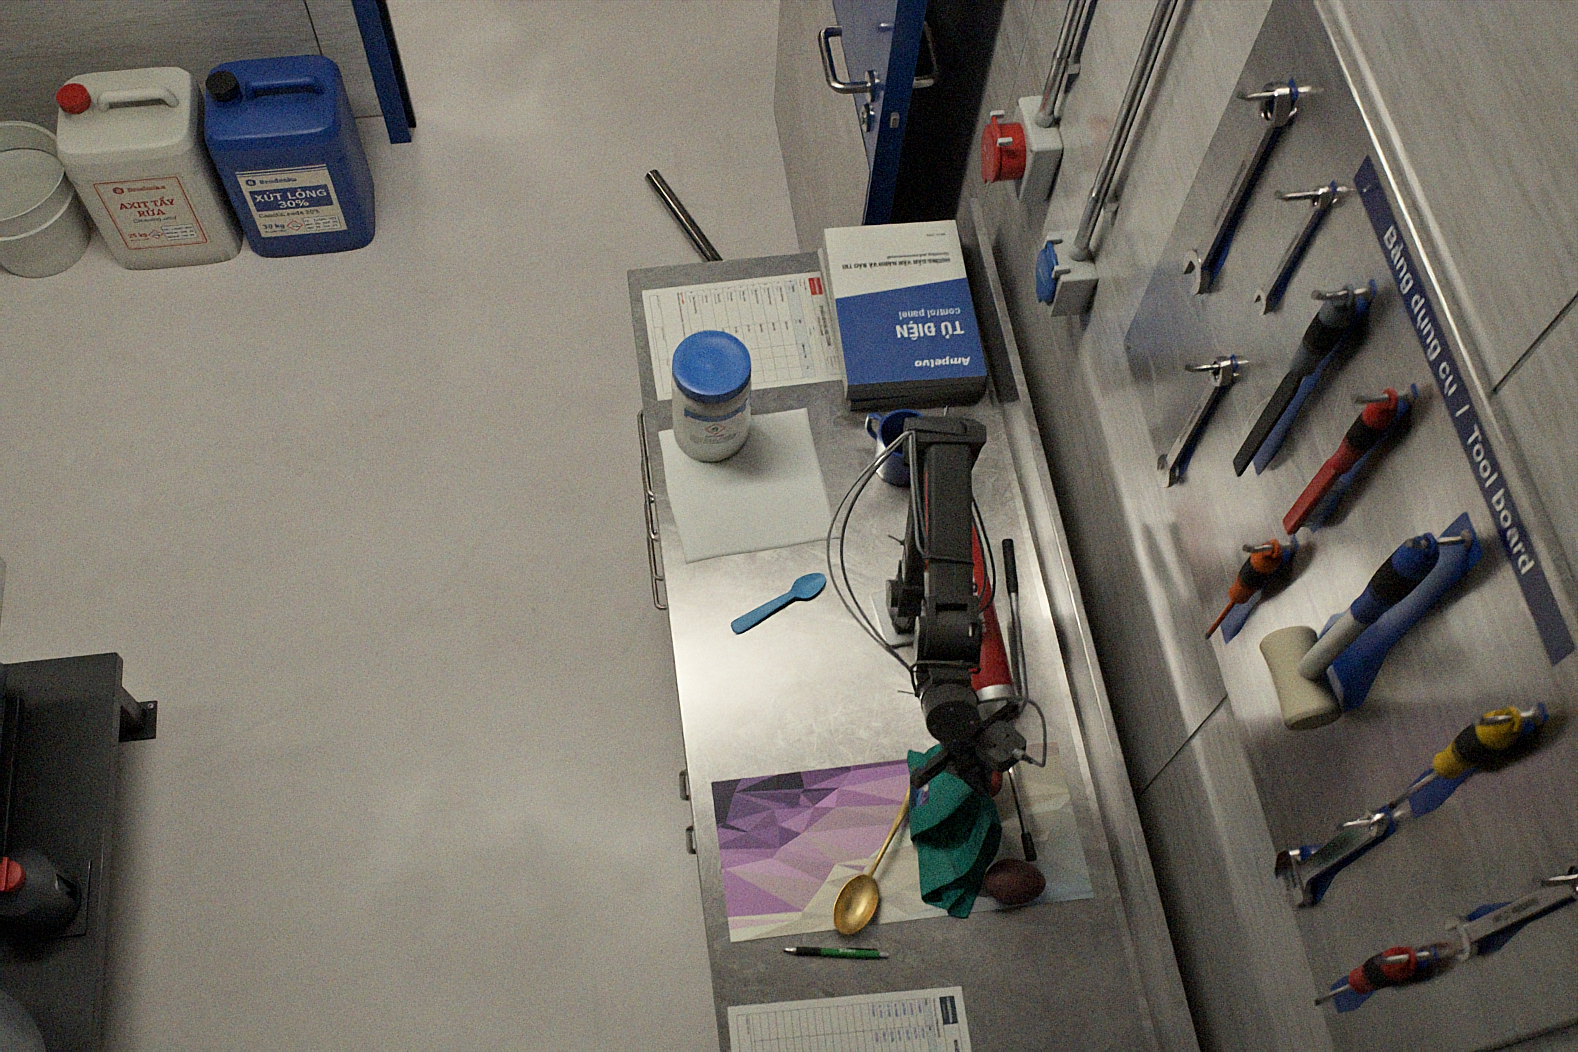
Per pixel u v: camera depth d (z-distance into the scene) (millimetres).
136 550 3185
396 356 3417
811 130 3170
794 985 1908
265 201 3359
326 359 3412
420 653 3081
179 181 3271
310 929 2822
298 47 3396
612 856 2890
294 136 3202
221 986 2772
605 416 3348
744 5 3933
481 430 3329
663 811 2932
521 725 3011
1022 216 2300
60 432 3318
